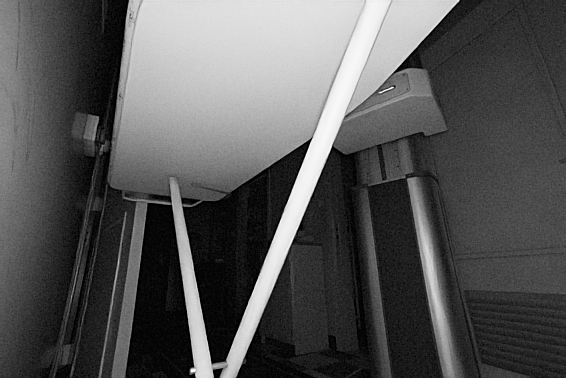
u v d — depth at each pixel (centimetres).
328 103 28.0
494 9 151.4
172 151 59.6
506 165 137.7
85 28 60.0
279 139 55.8
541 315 123.2
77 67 57.8
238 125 50.3
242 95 42.1
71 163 71.0
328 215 264.6
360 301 339.1
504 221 136.1
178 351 242.2
